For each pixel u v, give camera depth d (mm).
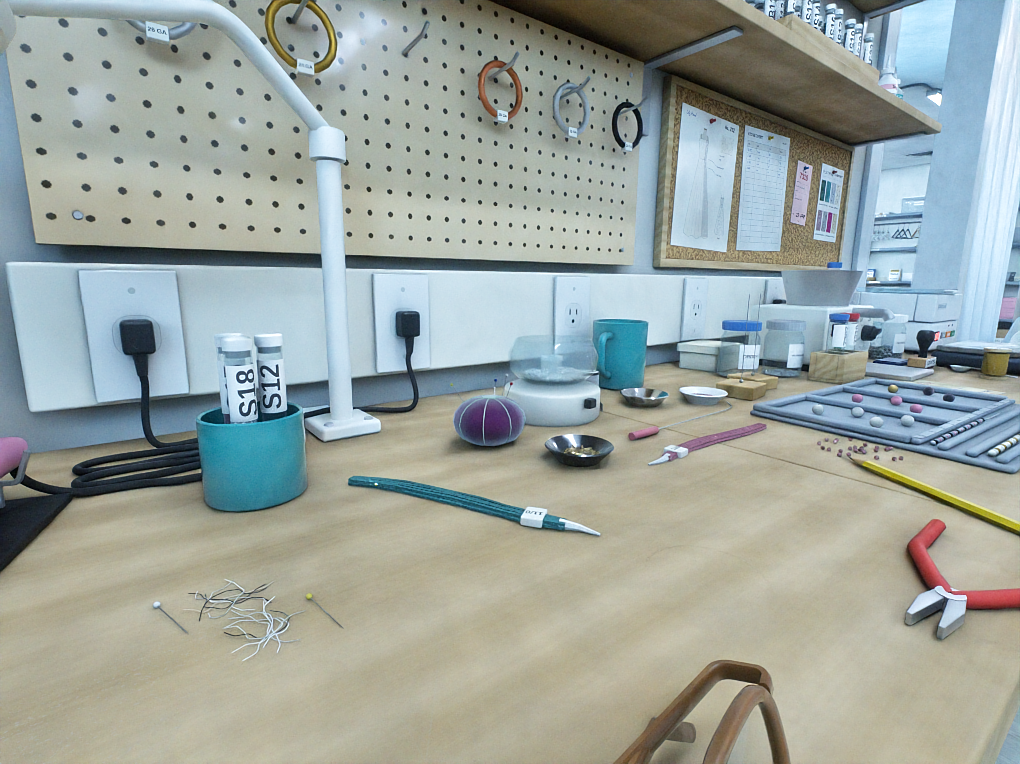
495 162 684
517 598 253
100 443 500
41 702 189
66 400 445
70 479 398
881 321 1033
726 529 326
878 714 187
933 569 266
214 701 190
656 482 401
